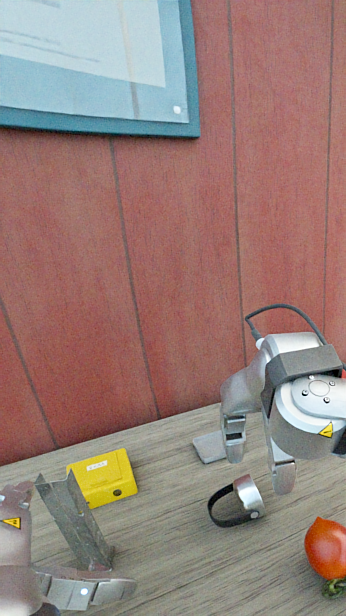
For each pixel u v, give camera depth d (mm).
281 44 510
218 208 577
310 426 241
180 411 693
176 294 598
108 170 456
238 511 476
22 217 419
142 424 654
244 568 400
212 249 603
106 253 503
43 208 429
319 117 604
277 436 261
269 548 428
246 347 726
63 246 462
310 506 493
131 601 347
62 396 543
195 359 670
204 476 530
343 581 373
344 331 863
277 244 671
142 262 542
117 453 516
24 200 413
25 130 385
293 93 557
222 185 564
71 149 420
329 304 804
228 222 598
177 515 460
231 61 482
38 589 213
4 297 441
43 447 553
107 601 285
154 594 358
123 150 456
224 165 551
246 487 441
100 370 568
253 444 606
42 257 451
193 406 707
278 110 557
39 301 471
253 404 334
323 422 244
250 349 733
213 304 647
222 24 454
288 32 507
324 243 731
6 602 186
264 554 420
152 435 608
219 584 378
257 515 437
